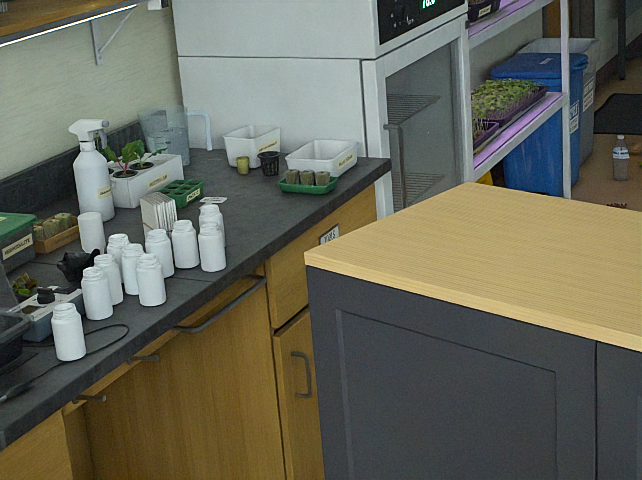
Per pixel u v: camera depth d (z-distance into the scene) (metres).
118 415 2.883
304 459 2.754
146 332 2.078
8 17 2.433
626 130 6.402
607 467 1.238
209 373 2.715
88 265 2.311
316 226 2.716
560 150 5.338
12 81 2.707
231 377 2.691
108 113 3.031
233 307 2.624
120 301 2.203
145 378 2.806
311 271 1.465
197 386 2.744
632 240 1.411
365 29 2.919
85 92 2.942
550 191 5.392
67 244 2.543
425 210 1.576
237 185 2.851
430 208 1.582
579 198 5.412
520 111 4.478
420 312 1.358
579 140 5.575
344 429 1.510
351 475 1.530
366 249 1.455
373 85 2.961
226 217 2.629
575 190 5.525
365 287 1.408
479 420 1.351
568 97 4.748
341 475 1.540
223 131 3.196
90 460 2.972
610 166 5.830
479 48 5.439
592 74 5.884
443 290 1.324
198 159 3.100
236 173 2.949
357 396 1.482
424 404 1.404
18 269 2.421
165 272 2.299
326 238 2.762
